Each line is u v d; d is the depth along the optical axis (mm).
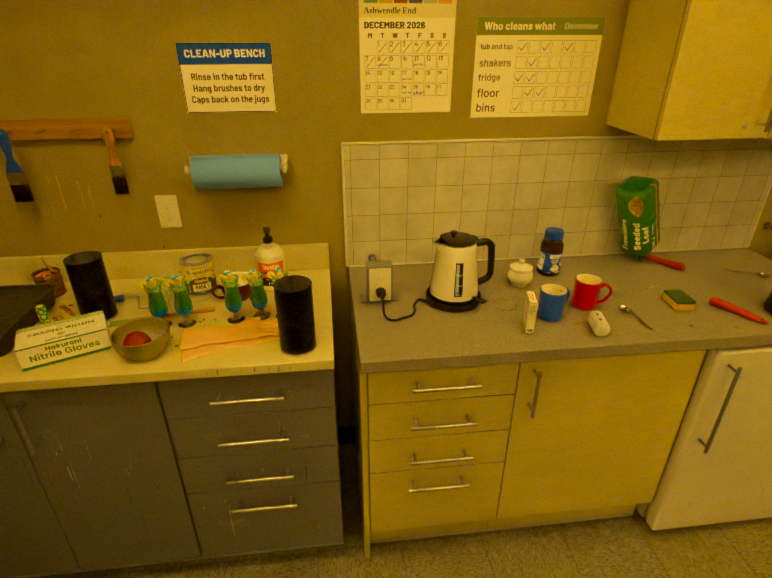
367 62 1561
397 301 1635
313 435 1498
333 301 1943
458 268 1522
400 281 1765
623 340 1429
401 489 1638
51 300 1589
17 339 1314
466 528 1872
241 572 1747
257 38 1497
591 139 1753
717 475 1734
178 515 1587
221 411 1416
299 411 1449
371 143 1669
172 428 1424
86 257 1505
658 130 1469
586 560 1786
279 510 1631
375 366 1345
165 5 1431
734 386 1479
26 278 1736
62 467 1443
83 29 1435
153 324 1414
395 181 1741
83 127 1537
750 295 1672
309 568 1759
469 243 1506
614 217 1907
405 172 1731
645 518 1940
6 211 1643
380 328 1487
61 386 1284
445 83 1617
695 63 1387
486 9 1533
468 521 1754
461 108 1661
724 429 1628
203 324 1507
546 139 1732
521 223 1873
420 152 1704
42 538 1564
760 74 1423
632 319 1533
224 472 1525
